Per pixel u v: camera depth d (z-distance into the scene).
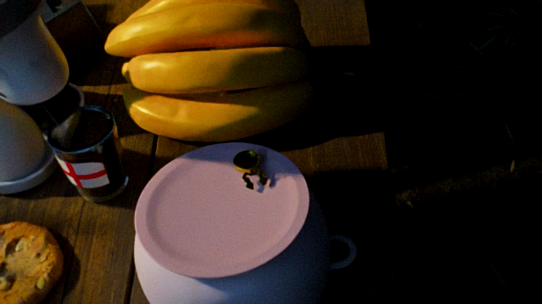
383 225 0.519
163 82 0.576
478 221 1.632
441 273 1.546
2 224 0.562
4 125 0.554
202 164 0.484
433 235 1.619
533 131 1.810
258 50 0.573
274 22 0.583
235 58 0.564
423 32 2.146
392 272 0.490
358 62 0.653
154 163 0.591
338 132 0.592
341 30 0.690
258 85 0.573
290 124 0.605
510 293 1.492
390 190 0.542
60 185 0.585
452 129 1.847
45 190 0.583
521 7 2.182
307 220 0.455
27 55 0.452
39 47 0.457
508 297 1.486
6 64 0.452
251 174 0.468
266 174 0.472
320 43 0.679
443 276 1.540
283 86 0.593
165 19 0.586
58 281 0.514
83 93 0.666
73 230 0.549
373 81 0.632
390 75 2.024
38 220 0.560
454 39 2.107
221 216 0.453
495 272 1.529
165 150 0.600
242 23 0.576
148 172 0.585
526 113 1.858
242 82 0.566
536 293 1.484
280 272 0.433
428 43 2.104
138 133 0.618
